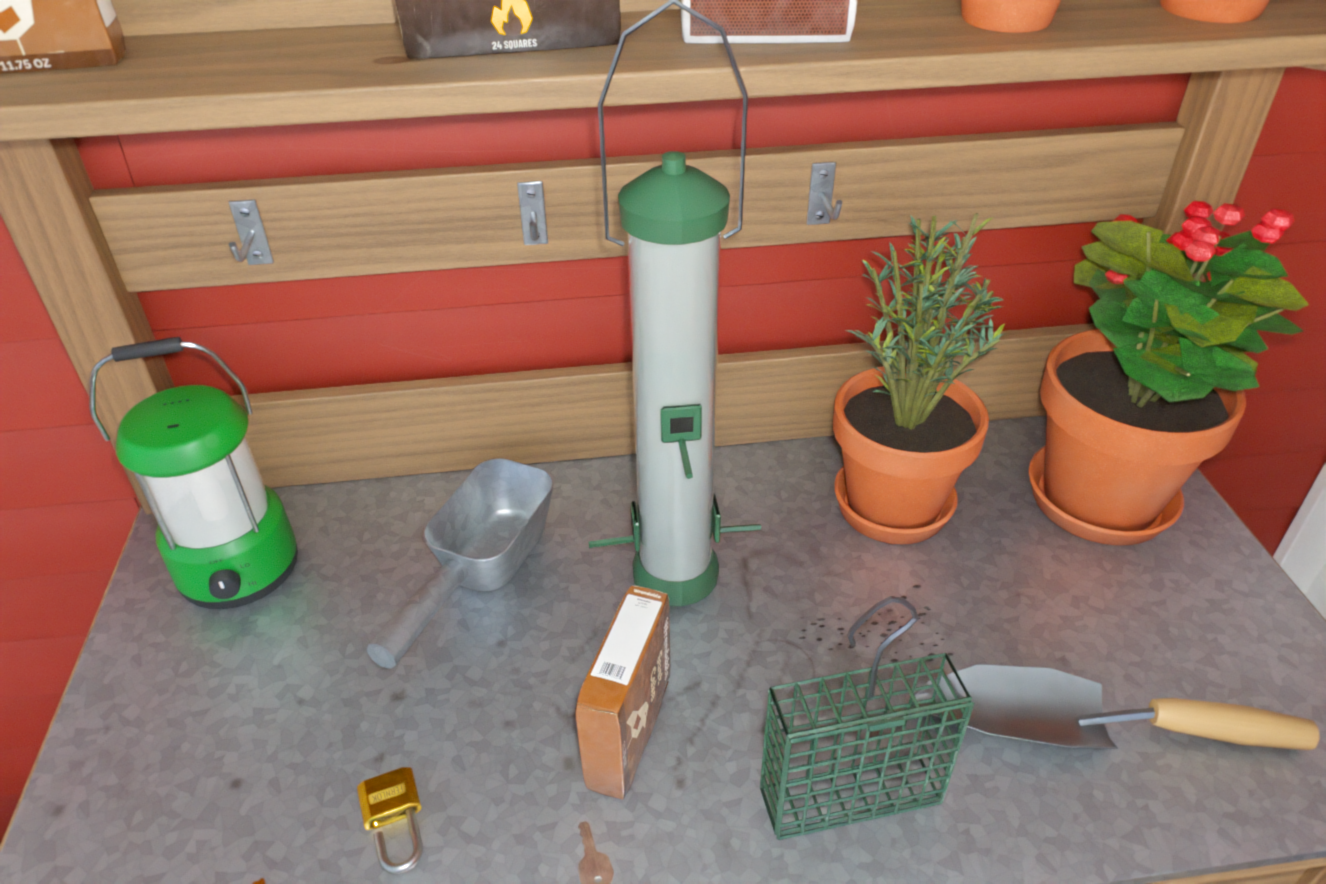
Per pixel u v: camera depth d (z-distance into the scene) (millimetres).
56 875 697
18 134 607
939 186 895
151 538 958
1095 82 897
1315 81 925
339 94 618
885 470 869
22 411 958
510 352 993
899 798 710
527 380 971
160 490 805
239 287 907
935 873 693
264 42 688
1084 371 934
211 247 838
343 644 855
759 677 824
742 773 755
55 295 824
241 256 792
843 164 869
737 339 1020
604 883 687
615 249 892
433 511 985
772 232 902
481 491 953
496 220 858
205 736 784
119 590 906
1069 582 904
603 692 676
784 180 871
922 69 658
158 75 637
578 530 962
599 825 723
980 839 712
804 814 694
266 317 927
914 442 889
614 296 974
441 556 866
